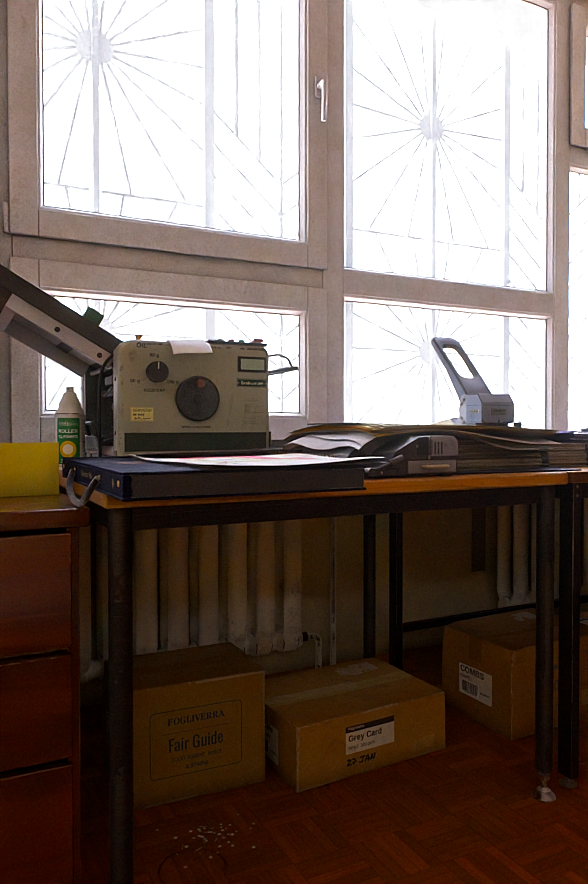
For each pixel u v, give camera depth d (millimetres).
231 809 1492
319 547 2389
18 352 1889
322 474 1044
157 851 1344
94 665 1948
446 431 1431
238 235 2172
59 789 1093
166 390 1503
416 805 1507
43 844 1083
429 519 2598
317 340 2303
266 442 1612
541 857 1324
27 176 1892
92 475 1089
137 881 1255
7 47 1872
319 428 1534
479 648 1919
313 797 1540
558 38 2796
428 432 1506
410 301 2499
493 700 1873
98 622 2005
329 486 1049
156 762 1502
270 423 2232
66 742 1096
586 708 1955
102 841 1377
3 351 1891
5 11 1878
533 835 1396
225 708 1565
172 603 2009
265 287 2216
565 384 2847
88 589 1902
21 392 1895
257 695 1598
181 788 1525
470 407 2093
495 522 2744
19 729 1065
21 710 1066
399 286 2471
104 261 2008
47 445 1305
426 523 2592
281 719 1617
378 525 2496
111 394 1727
